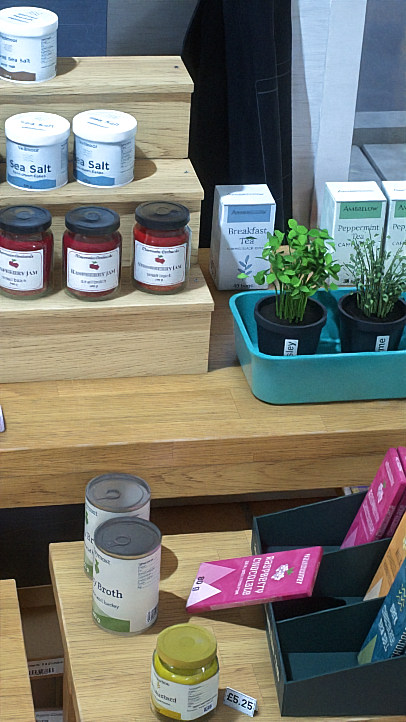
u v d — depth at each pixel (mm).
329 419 2024
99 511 1877
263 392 2037
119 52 2658
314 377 2028
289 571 1856
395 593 1765
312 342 2059
